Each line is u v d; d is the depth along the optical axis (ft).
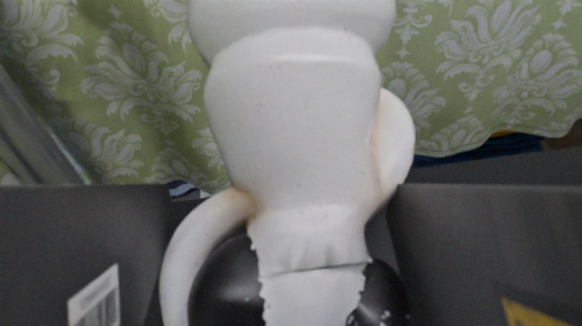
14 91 1.090
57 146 1.276
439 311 0.235
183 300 0.321
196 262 0.327
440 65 1.309
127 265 0.255
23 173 1.215
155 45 1.093
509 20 1.209
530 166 1.570
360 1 0.291
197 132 1.334
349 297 0.286
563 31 1.326
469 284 0.197
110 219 0.230
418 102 1.420
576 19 1.285
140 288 0.277
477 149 2.581
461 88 1.366
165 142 1.450
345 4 0.285
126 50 1.147
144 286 0.285
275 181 0.293
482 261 0.184
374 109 0.316
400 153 0.328
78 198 0.194
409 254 0.293
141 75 1.209
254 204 0.305
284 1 0.277
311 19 0.282
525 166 1.571
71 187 0.188
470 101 1.419
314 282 0.281
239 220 0.313
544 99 1.528
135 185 0.269
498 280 0.170
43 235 0.165
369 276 0.299
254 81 0.278
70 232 0.187
